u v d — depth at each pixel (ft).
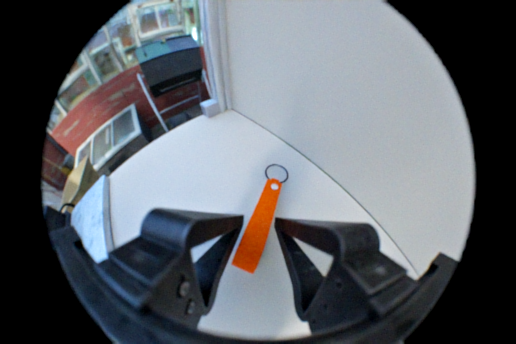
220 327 0.171
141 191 0.366
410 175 0.182
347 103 0.246
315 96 0.308
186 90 4.505
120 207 0.313
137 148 2.808
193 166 0.448
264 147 0.526
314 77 0.266
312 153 0.470
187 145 0.514
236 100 0.628
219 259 0.171
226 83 0.545
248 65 0.394
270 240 0.323
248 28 0.251
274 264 0.286
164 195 0.370
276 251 0.306
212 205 0.369
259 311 0.209
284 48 0.252
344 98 0.244
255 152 0.506
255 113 0.586
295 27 0.176
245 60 0.383
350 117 0.265
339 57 0.175
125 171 0.410
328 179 0.454
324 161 0.443
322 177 0.457
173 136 0.552
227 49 0.388
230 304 0.216
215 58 0.393
